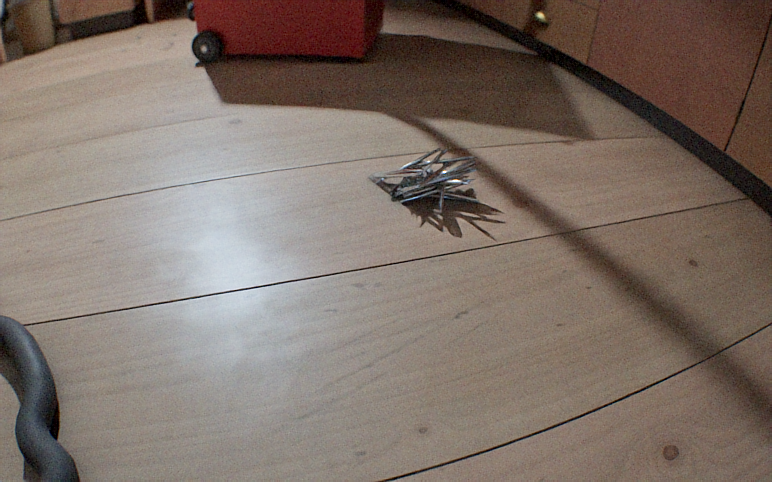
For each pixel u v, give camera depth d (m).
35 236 0.620
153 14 1.776
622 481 0.378
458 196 0.710
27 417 0.353
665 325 0.536
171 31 1.636
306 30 1.200
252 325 0.518
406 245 0.640
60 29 1.943
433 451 0.409
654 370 0.481
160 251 0.608
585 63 1.175
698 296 0.579
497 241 0.655
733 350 0.501
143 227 0.648
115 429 0.397
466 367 0.486
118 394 0.429
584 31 1.143
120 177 0.758
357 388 0.461
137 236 0.631
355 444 0.412
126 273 0.570
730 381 0.463
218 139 0.870
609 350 0.505
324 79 1.144
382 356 0.494
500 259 0.625
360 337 0.513
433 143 0.880
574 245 0.657
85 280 0.554
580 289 0.585
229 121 0.936
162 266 0.585
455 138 0.903
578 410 0.443
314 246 0.630
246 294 0.555
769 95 0.667
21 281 0.542
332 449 0.407
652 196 0.783
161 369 0.460
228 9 1.175
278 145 0.853
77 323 0.496
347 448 0.408
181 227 0.651
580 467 0.393
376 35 1.423
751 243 0.688
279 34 1.214
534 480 0.385
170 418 0.416
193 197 0.712
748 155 0.746
